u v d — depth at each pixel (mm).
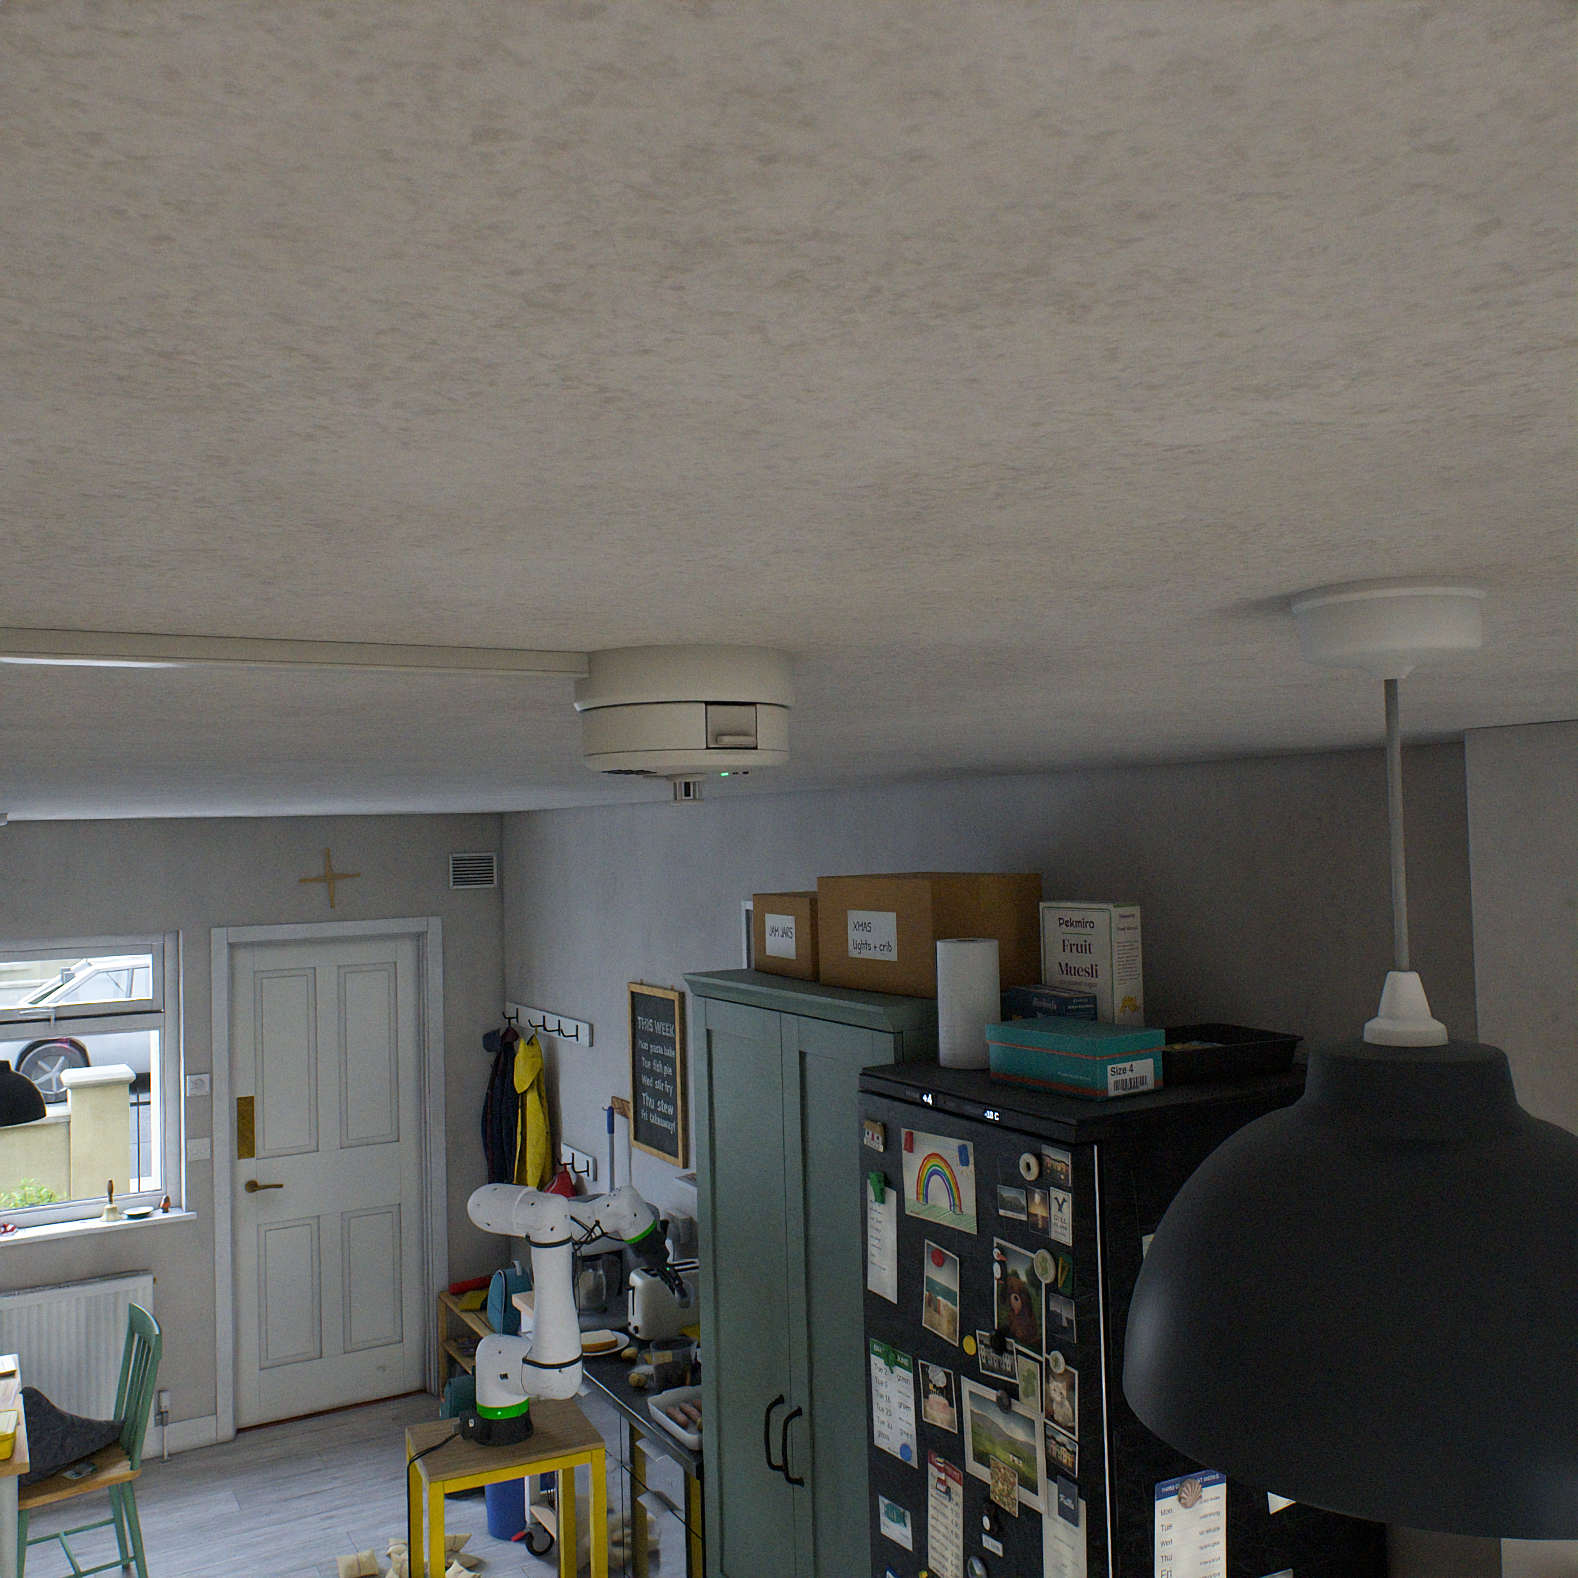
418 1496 3826
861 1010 2849
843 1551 2974
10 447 416
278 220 269
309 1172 6209
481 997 6541
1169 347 356
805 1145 3100
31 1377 5501
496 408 391
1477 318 341
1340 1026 2597
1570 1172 670
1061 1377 2186
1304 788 2664
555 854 6027
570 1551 3986
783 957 3410
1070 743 2107
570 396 382
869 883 3051
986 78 225
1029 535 582
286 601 693
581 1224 3911
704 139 243
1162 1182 2254
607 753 909
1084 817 3185
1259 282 314
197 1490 5470
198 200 260
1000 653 980
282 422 399
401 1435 5933
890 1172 2588
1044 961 2858
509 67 218
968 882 2937
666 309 321
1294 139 248
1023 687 1227
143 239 276
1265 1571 2324
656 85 225
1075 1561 2160
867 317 329
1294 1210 678
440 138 240
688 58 217
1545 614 858
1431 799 2435
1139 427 427
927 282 309
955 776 3376
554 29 208
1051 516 547
